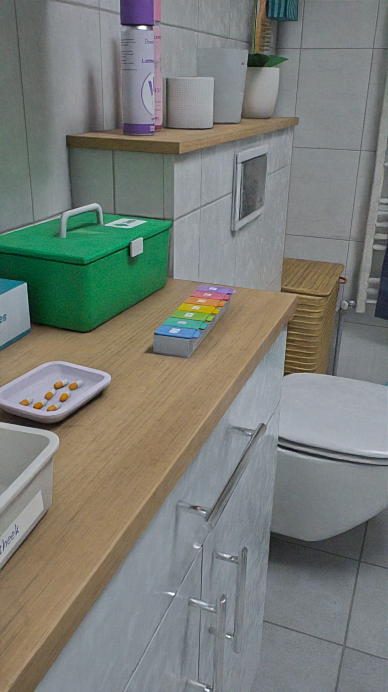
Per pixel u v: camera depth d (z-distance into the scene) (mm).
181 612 688
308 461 1451
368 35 2125
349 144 2269
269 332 844
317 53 2199
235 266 1464
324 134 2287
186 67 1511
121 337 814
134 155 1048
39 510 458
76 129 1101
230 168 1311
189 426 608
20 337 801
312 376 1729
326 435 1441
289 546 1769
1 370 715
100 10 1115
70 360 744
